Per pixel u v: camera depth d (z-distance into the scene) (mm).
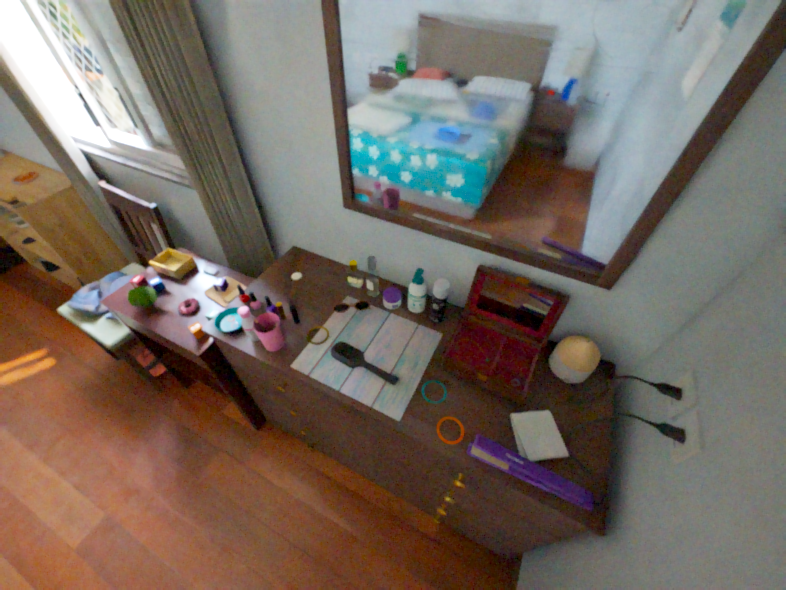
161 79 947
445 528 1433
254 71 902
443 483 1023
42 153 1879
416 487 1197
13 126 1817
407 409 903
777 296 577
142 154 1464
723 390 617
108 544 1383
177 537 1402
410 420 883
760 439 506
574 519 739
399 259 1133
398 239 1073
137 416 1741
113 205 1635
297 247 1348
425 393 934
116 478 1547
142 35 878
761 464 490
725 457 556
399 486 1303
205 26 879
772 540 436
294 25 773
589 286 874
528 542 1028
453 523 1303
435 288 994
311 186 1093
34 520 1436
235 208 1229
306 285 1207
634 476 788
